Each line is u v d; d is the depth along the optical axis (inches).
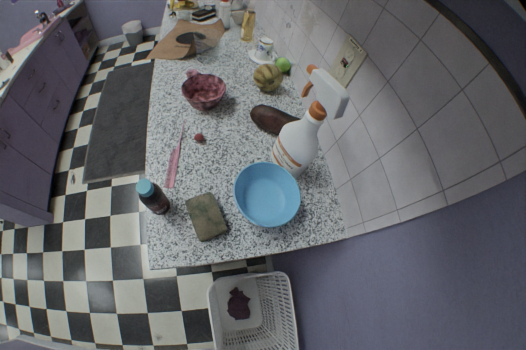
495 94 2.64
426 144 8.24
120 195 54.29
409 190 10.29
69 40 47.90
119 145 58.68
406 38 6.65
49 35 35.67
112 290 46.69
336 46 13.60
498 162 3.57
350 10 9.85
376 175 13.40
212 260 16.87
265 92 22.83
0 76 27.24
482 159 4.55
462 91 4.62
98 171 55.73
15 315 39.24
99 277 47.31
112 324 43.96
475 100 4.01
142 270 48.98
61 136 57.90
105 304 45.36
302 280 30.91
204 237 16.13
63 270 46.57
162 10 67.68
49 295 43.73
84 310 44.08
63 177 54.69
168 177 18.68
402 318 10.78
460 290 6.13
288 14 19.06
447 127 6.40
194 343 44.51
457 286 6.42
